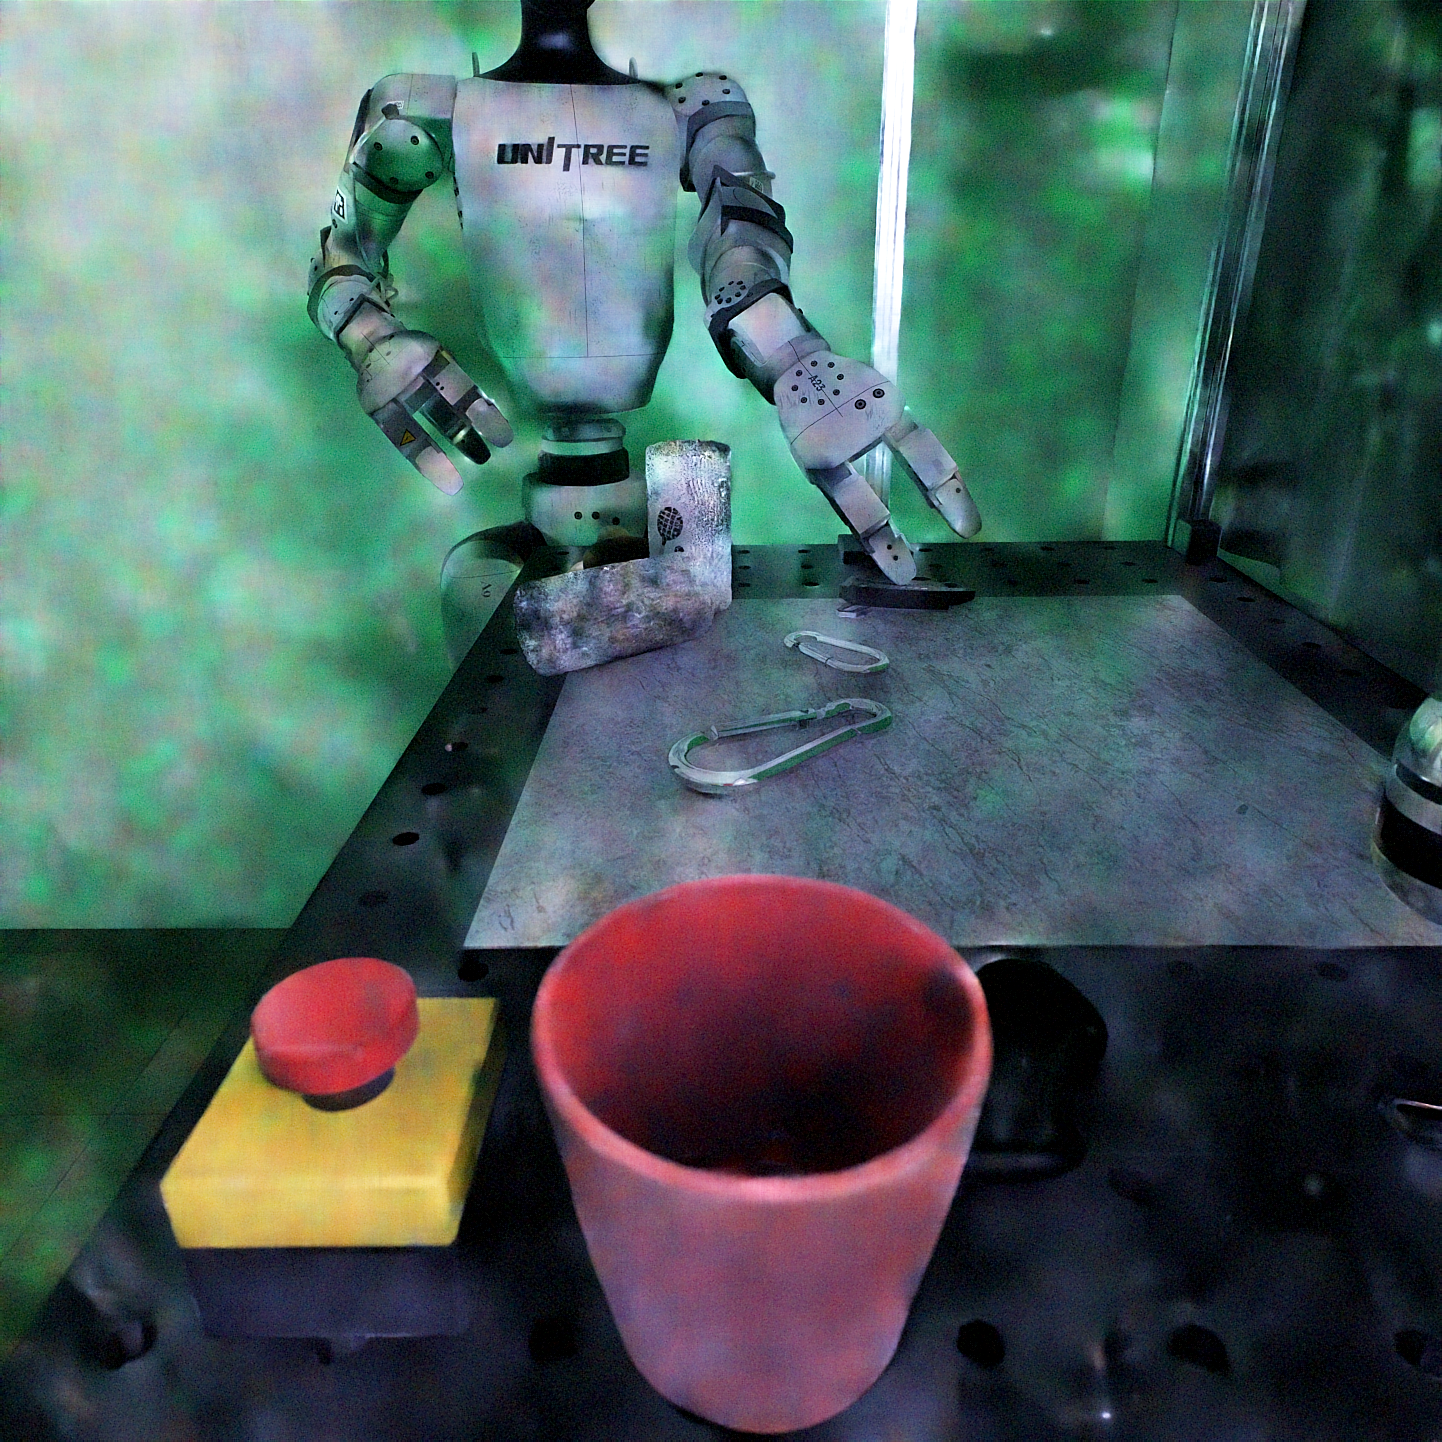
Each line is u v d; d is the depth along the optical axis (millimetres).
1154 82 1205
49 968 1616
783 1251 207
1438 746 405
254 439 1388
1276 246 853
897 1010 282
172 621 1493
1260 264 877
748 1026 306
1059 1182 319
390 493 1412
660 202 997
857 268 1288
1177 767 559
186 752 1576
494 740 603
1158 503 1223
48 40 1215
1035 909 443
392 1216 259
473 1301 283
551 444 1095
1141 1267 293
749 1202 200
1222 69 1070
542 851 489
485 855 491
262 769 1584
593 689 665
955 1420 256
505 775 564
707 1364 236
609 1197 217
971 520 754
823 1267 213
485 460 1003
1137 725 607
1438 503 678
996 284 1292
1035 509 1401
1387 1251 298
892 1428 255
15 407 1379
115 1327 282
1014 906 445
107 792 1606
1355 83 769
